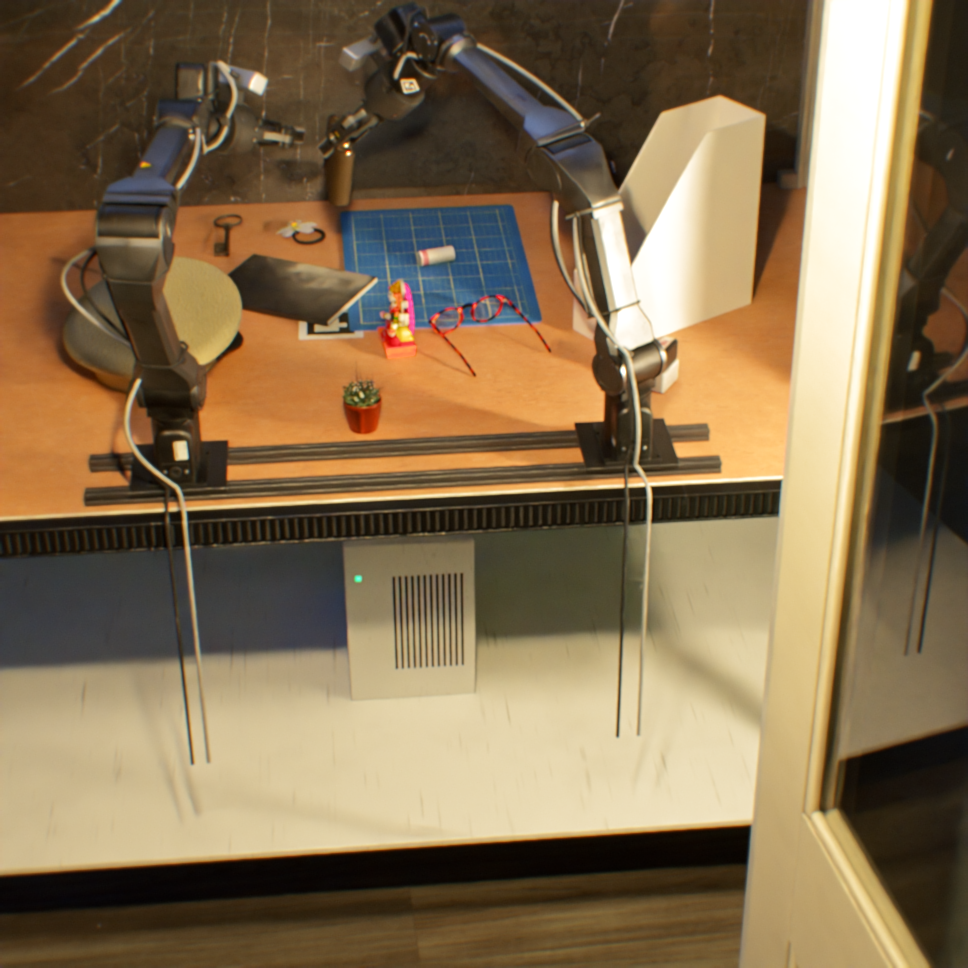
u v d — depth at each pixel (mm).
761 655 3428
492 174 3480
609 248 2578
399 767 3175
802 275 1884
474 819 3068
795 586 1837
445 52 2673
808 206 1847
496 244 3315
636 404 2569
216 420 2819
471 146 3448
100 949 3144
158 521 2598
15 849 3012
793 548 1829
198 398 2574
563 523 2658
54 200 3426
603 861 3314
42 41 3276
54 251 3302
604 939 3160
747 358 2975
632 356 2618
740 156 2972
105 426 2805
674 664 3406
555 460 2723
